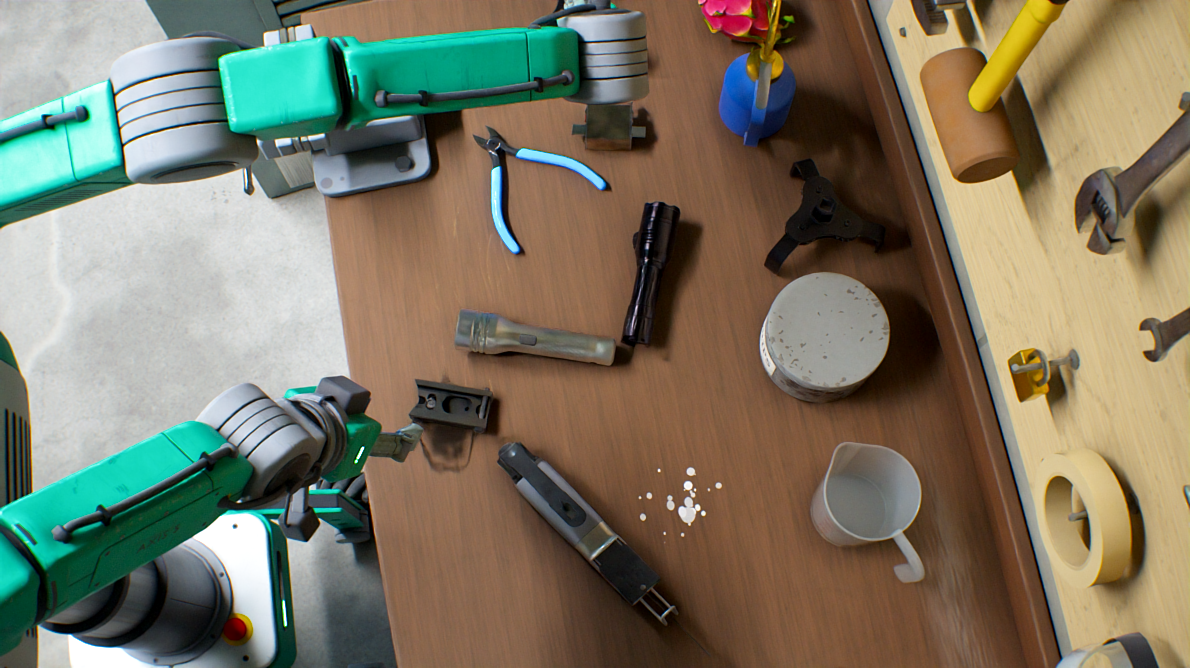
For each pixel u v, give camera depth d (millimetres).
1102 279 906
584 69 981
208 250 2298
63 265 2287
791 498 1270
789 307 1255
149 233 2307
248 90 867
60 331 2250
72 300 2267
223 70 865
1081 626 1059
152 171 858
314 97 874
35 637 1041
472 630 1229
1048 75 924
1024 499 1205
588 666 1220
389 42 926
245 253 2297
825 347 1243
